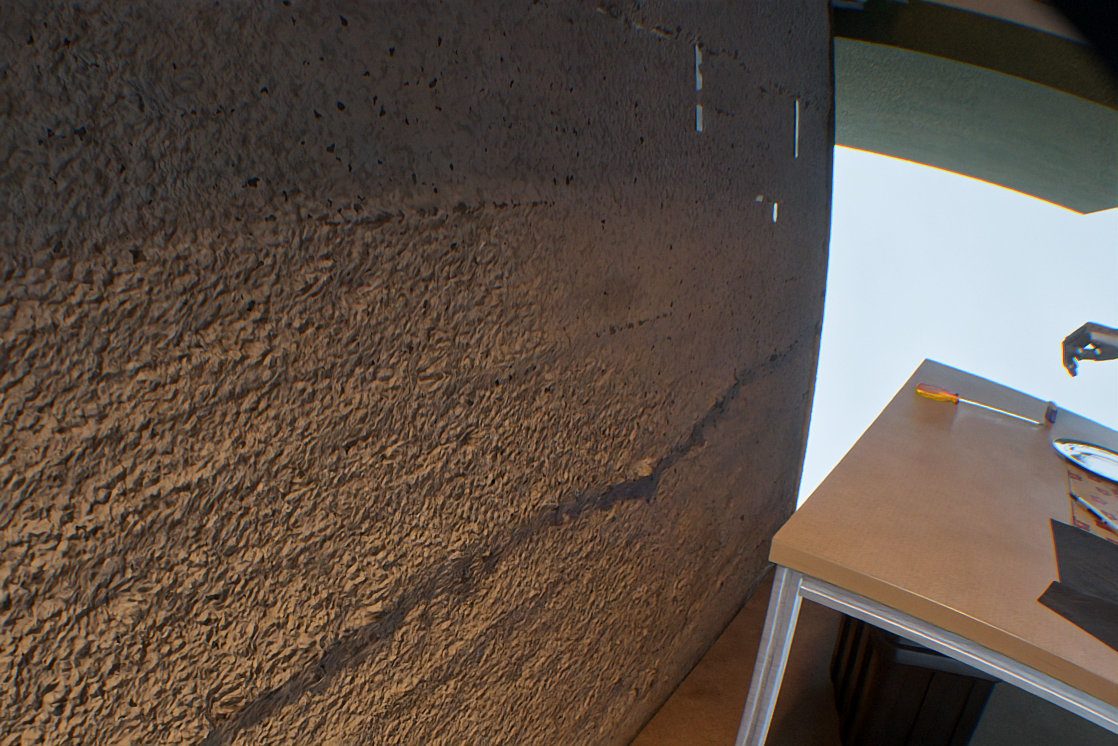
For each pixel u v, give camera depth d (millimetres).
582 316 1029
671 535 1585
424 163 708
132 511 618
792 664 2043
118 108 460
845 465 1132
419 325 794
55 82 415
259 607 772
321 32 550
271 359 665
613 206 993
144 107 471
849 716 1722
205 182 545
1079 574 861
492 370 916
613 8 824
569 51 801
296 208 617
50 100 420
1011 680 778
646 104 976
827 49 1567
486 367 905
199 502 669
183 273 564
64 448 548
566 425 1098
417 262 752
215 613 734
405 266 743
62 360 518
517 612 1173
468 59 689
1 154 415
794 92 1416
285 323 665
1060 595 808
